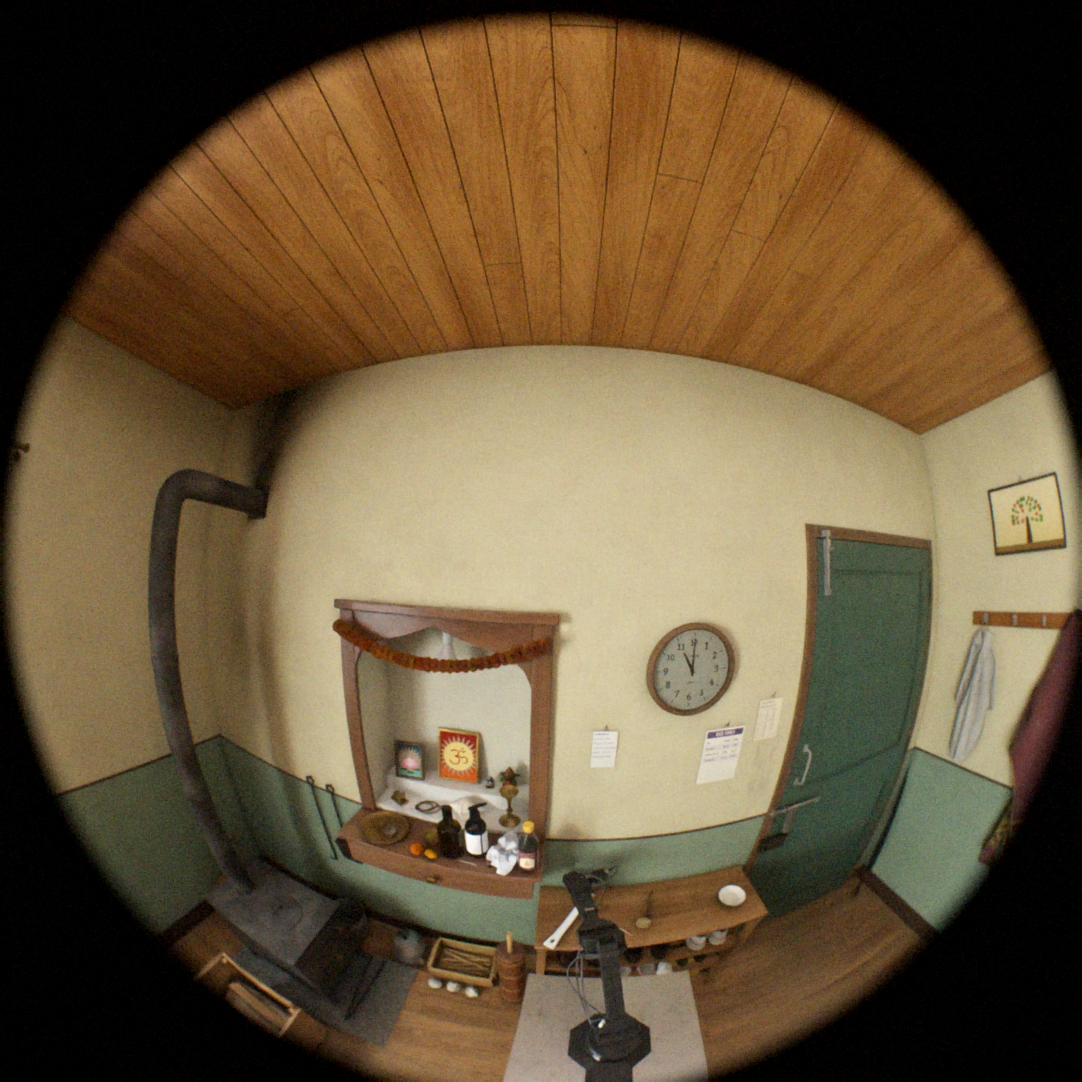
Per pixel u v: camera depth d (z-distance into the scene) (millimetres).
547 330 855
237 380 813
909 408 693
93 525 344
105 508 397
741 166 209
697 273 546
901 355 479
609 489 885
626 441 893
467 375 938
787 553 840
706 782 795
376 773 911
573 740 838
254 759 885
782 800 758
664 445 886
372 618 875
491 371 934
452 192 354
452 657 959
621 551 871
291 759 877
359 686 897
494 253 547
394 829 729
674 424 889
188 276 258
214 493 700
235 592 941
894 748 717
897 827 567
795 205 242
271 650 912
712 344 814
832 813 731
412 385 948
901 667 763
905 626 777
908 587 788
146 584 621
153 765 453
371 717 945
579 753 834
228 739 899
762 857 734
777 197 245
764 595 836
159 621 478
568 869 795
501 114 176
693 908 589
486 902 792
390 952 609
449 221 434
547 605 871
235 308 472
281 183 183
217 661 928
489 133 218
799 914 605
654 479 880
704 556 856
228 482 765
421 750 1010
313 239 375
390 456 931
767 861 728
